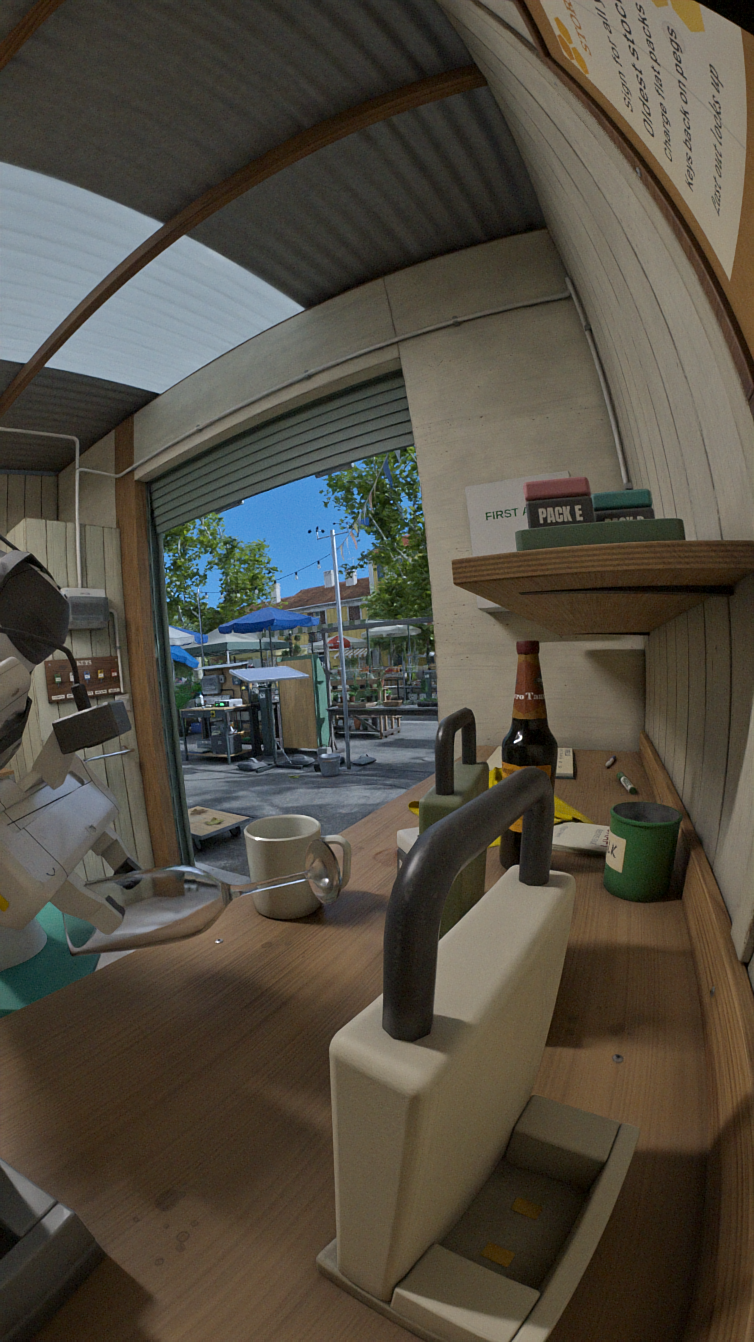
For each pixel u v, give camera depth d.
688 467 0.344
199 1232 0.155
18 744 0.321
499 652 1.308
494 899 0.148
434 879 0.088
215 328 1.502
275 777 5.253
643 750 0.956
